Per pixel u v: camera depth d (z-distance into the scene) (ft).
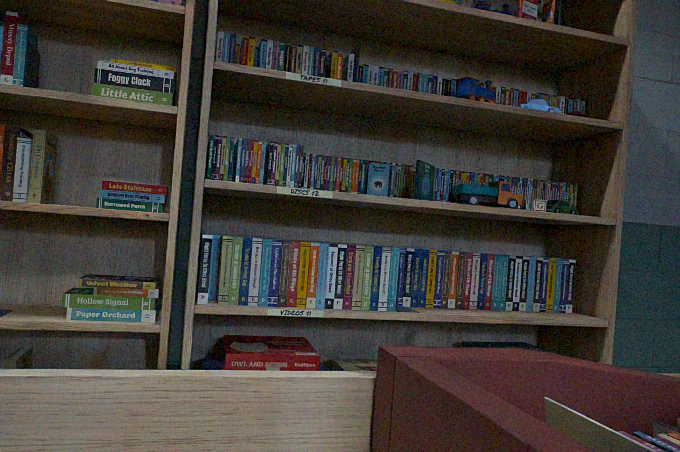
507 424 0.668
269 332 6.221
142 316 5.106
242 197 6.121
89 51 5.689
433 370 0.914
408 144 6.636
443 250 6.123
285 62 5.334
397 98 5.441
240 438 1.030
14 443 0.930
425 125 6.638
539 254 7.137
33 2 5.055
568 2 7.104
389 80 5.907
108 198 5.000
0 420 0.924
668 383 1.162
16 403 0.930
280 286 5.151
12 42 4.803
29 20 5.539
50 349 5.628
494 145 6.944
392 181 5.980
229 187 4.928
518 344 6.731
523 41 6.159
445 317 5.505
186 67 5.056
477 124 6.358
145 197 5.083
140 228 5.843
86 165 5.695
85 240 5.702
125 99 5.018
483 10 5.573
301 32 6.273
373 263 5.393
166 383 0.994
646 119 7.670
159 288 5.348
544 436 0.636
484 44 6.345
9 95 4.784
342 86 5.193
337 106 5.988
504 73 6.968
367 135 6.498
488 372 1.048
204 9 6.076
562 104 6.481
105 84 4.971
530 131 6.520
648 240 7.705
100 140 5.728
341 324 6.443
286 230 6.257
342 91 5.333
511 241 7.026
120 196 5.026
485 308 6.160
